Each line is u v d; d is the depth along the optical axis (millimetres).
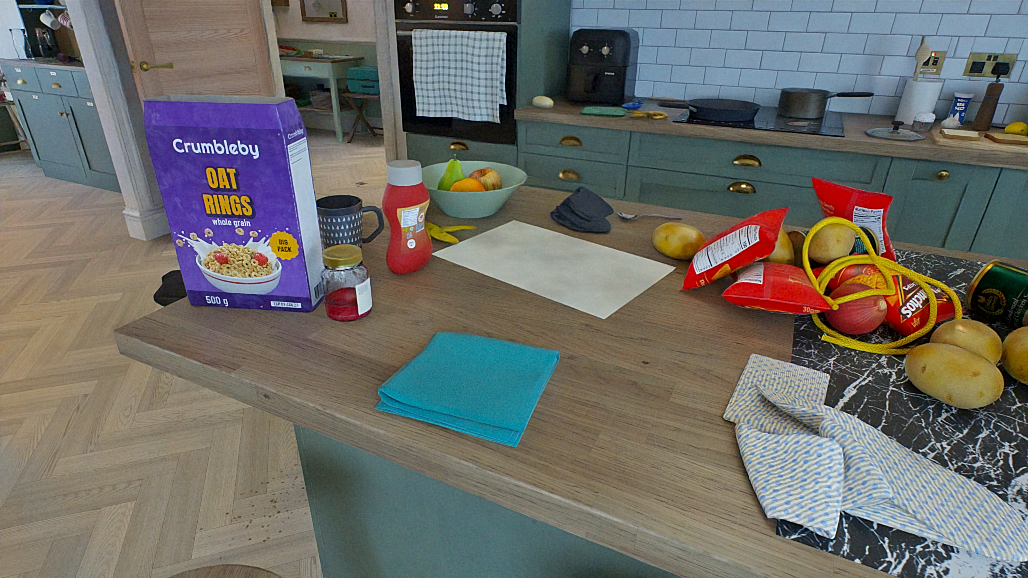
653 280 944
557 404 651
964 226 1930
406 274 958
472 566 1076
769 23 2447
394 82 3398
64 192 4348
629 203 1310
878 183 1991
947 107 2293
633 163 2345
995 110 2083
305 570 1483
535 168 2558
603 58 2438
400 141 3545
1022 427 621
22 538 1563
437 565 1127
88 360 2334
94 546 1542
